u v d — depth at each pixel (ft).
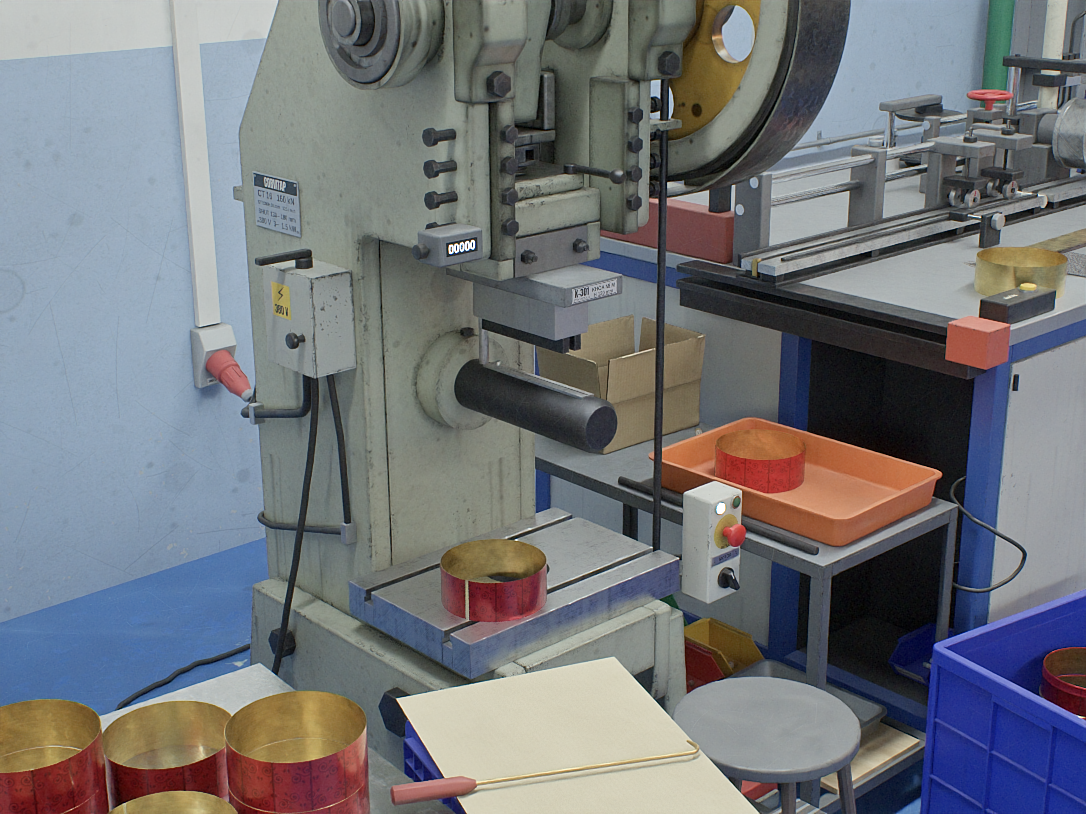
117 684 11.600
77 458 12.669
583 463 10.248
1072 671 9.973
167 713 6.948
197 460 13.432
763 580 11.300
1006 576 10.116
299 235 8.471
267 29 12.919
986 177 12.229
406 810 6.512
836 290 10.200
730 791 6.561
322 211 8.280
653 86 16.062
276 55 8.271
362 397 8.391
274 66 8.307
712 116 8.318
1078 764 8.629
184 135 12.558
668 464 9.682
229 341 13.130
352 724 6.523
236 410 13.579
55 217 12.069
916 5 18.691
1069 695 9.491
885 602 11.770
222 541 13.801
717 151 8.234
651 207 11.260
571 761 6.783
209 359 13.053
